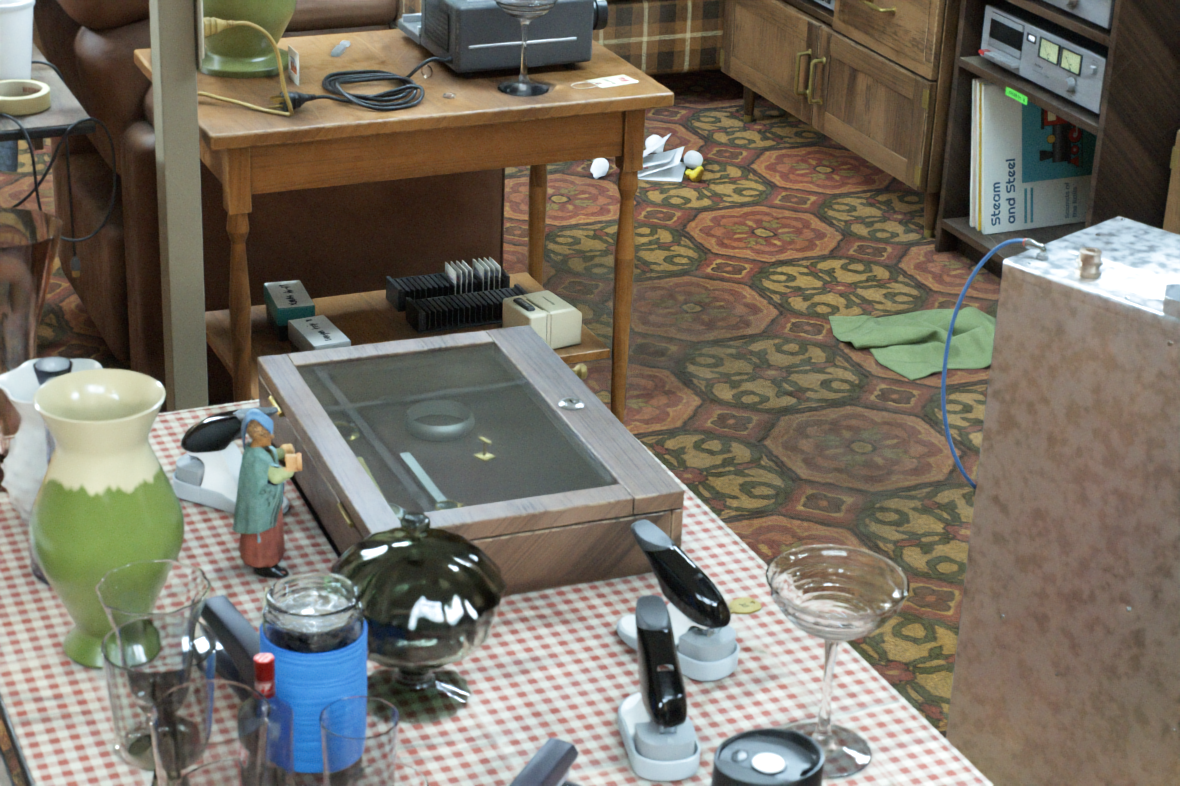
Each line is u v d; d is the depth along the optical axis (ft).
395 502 7.026
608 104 11.364
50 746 5.831
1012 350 8.542
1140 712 8.564
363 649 5.613
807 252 16.187
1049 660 8.816
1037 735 8.963
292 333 11.788
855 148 16.939
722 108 19.239
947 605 11.627
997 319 8.554
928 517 12.512
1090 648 8.655
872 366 14.379
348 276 13.033
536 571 6.621
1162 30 14.175
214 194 12.502
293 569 6.724
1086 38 14.784
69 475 5.951
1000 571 8.875
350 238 12.943
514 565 6.583
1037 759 8.997
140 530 5.983
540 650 6.357
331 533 6.820
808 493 12.722
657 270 15.753
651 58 18.752
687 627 6.264
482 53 11.500
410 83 11.323
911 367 14.352
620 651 6.369
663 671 5.800
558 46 11.657
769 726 6.048
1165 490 8.212
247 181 10.858
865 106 16.742
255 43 11.409
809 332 14.846
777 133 18.671
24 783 9.885
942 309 15.024
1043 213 16.070
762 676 6.277
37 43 19.370
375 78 11.387
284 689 5.564
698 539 6.993
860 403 13.857
